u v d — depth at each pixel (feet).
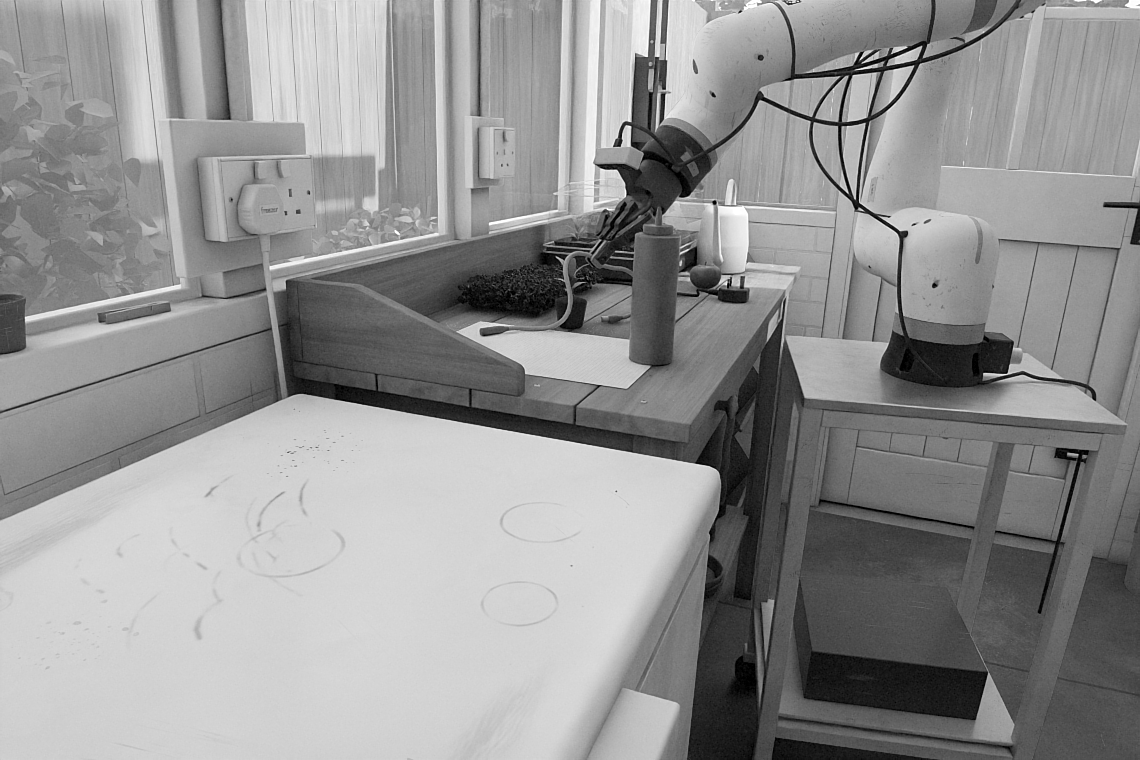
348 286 2.840
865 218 4.279
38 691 1.250
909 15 3.264
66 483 2.245
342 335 2.910
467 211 4.445
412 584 1.608
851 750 4.822
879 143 4.221
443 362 2.770
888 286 7.388
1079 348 6.899
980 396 3.628
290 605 1.520
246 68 2.733
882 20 3.274
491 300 3.978
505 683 1.322
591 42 5.788
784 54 3.262
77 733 1.166
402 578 1.629
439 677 1.331
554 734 1.209
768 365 5.818
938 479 7.672
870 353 4.333
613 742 1.269
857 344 4.522
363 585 1.598
